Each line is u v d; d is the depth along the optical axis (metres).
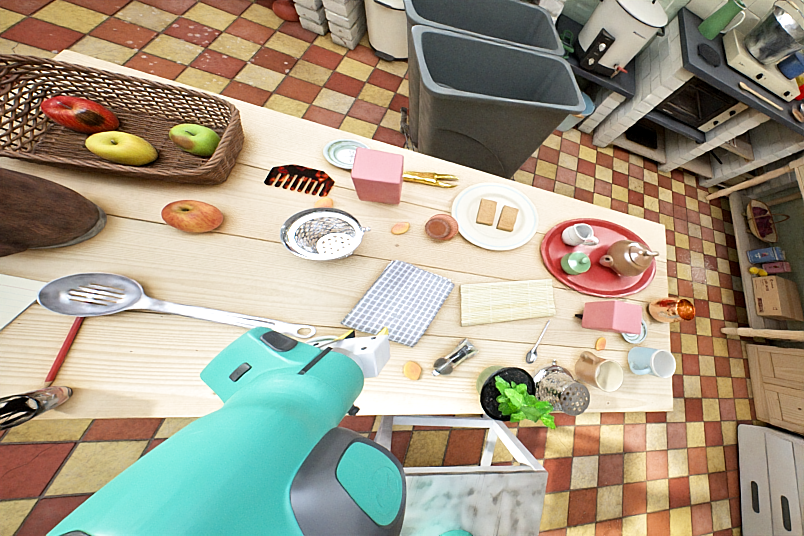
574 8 1.702
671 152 2.325
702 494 1.590
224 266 0.518
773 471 1.594
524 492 0.725
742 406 1.925
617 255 0.804
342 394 0.252
